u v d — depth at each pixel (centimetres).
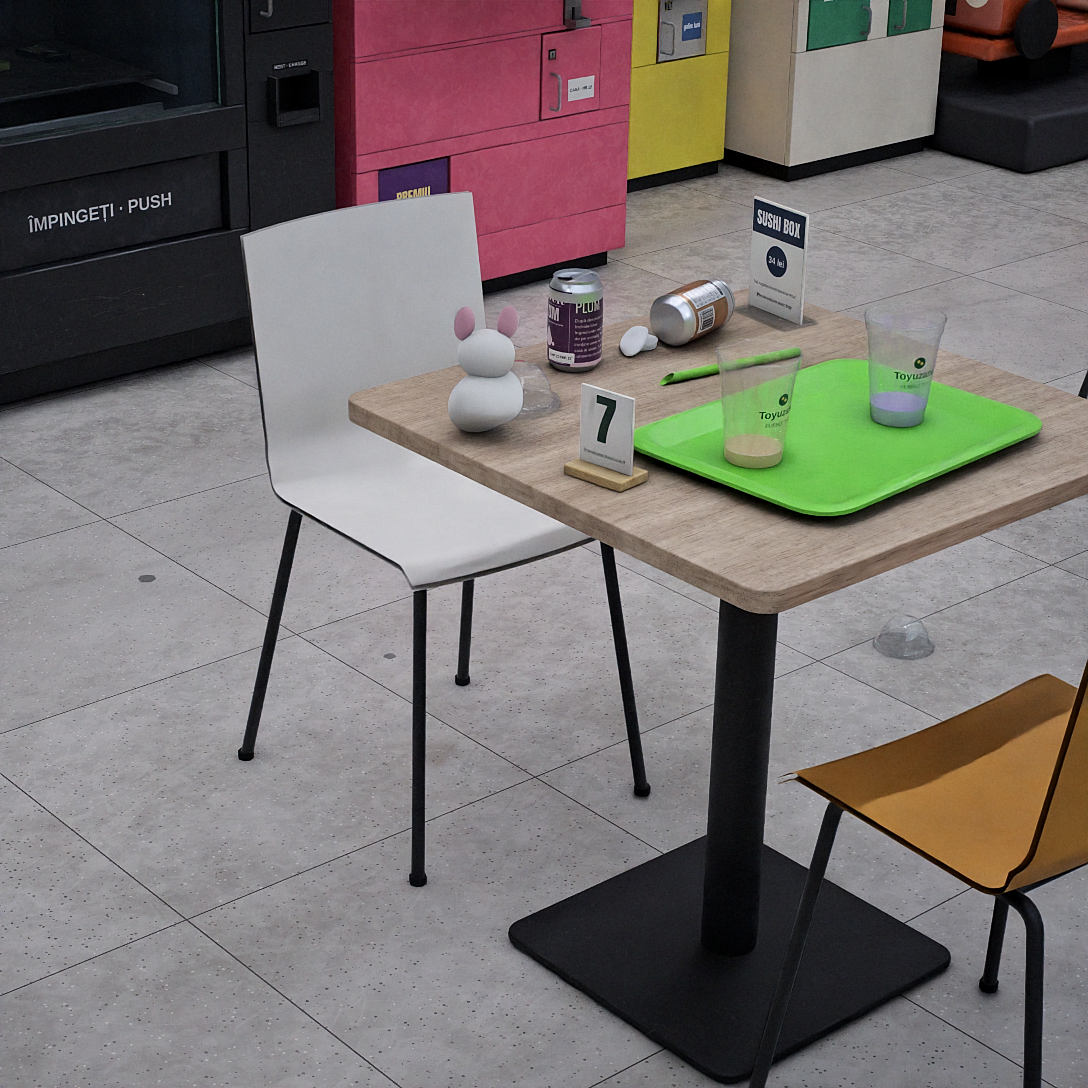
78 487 441.4
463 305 340.8
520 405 264.9
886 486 250.3
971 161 670.8
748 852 295.2
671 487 254.5
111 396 485.5
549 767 348.2
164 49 502.1
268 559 413.5
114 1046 284.0
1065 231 608.5
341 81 505.8
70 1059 281.4
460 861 323.9
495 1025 289.5
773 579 233.5
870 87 653.3
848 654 384.0
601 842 329.2
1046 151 660.6
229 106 481.0
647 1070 281.8
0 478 444.6
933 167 663.9
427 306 338.3
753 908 299.6
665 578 409.4
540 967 301.0
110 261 474.0
